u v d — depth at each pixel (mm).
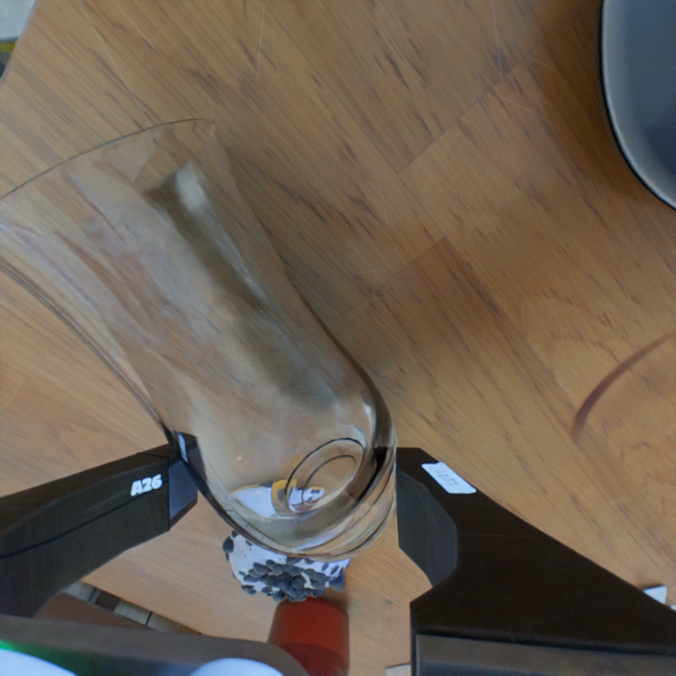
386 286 146
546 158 117
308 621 276
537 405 173
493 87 108
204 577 297
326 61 108
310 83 111
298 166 124
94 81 115
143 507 113
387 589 285
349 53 106
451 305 148
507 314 148
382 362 166
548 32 101
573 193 122
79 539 96
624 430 177
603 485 200
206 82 113
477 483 207
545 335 152
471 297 145
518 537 71
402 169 122
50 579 89
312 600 290
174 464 124
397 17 101
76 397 194
